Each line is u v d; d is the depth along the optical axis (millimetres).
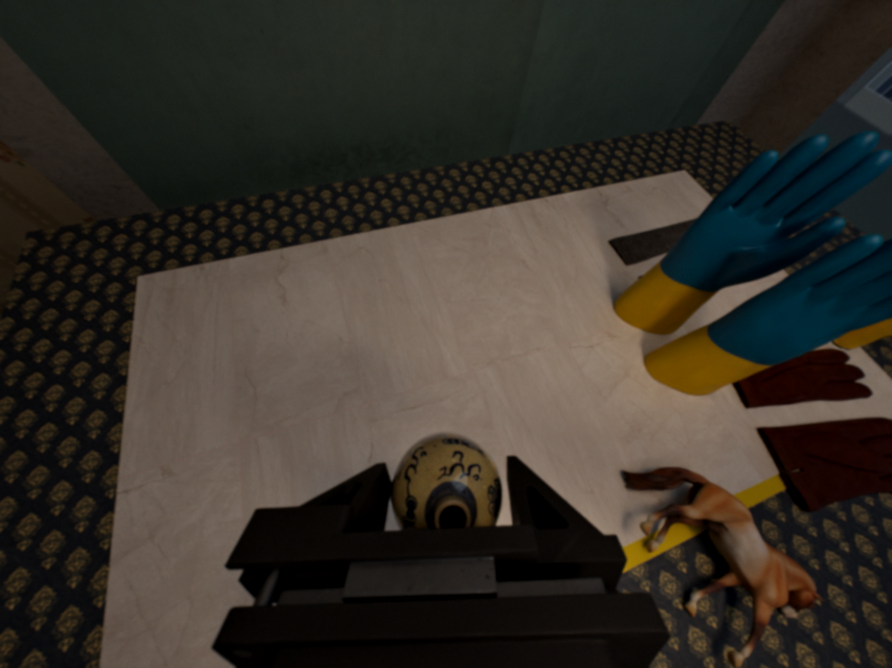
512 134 847
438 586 81
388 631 72
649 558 401
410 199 666
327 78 604
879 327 510
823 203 326
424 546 87
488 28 626
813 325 339
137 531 377
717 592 390
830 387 512
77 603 347
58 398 442
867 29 839
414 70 643
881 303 304
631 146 805
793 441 467
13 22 431
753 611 355
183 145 614
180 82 538
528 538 87
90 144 565
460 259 597
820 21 886
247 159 674
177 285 532
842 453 455
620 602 73
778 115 1045
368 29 565
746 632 374
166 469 408
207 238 585
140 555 367
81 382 454
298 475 415
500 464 437
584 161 764
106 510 387
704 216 385
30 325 488
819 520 434
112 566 361
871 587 403
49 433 422
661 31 753
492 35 639
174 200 692
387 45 593
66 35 455
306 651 73
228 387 461
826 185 316
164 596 352
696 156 803
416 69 643
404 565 86
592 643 70
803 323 341
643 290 498
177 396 450
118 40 476
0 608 342
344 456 429
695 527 420
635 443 462
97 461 410
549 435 459
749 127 1123
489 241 622
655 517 378
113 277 535
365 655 72
